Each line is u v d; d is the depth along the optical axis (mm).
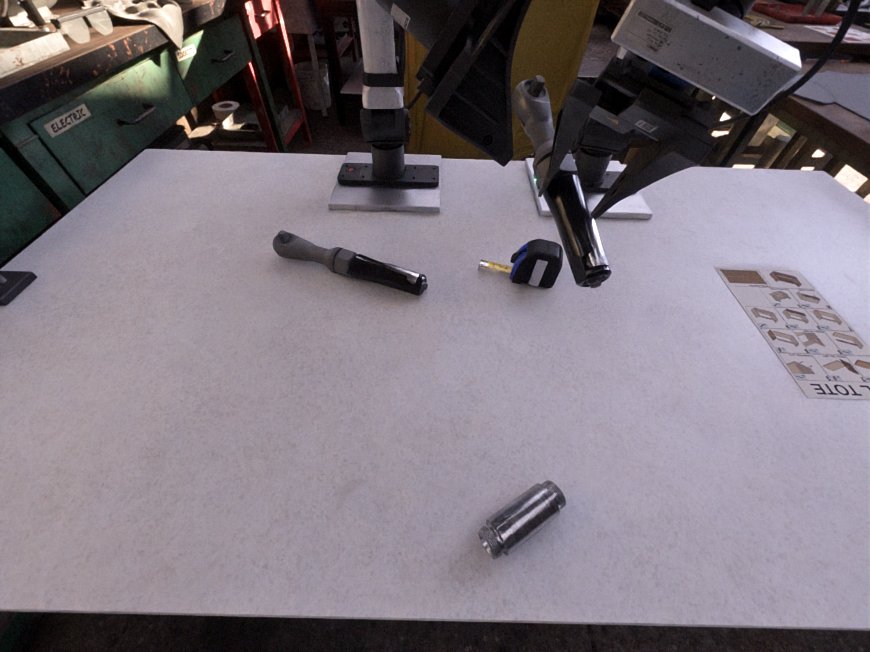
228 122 2084
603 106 281
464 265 569
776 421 408
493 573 309
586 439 389
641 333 487
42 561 307
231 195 684
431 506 342
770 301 533
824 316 515
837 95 972
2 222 653
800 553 324
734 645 841
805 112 925
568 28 1709
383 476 359
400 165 681
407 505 342
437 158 775
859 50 1195
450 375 437
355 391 419
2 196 652
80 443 372
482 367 445
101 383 418
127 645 815
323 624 847
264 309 498
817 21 1361
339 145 2476
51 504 335
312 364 442
